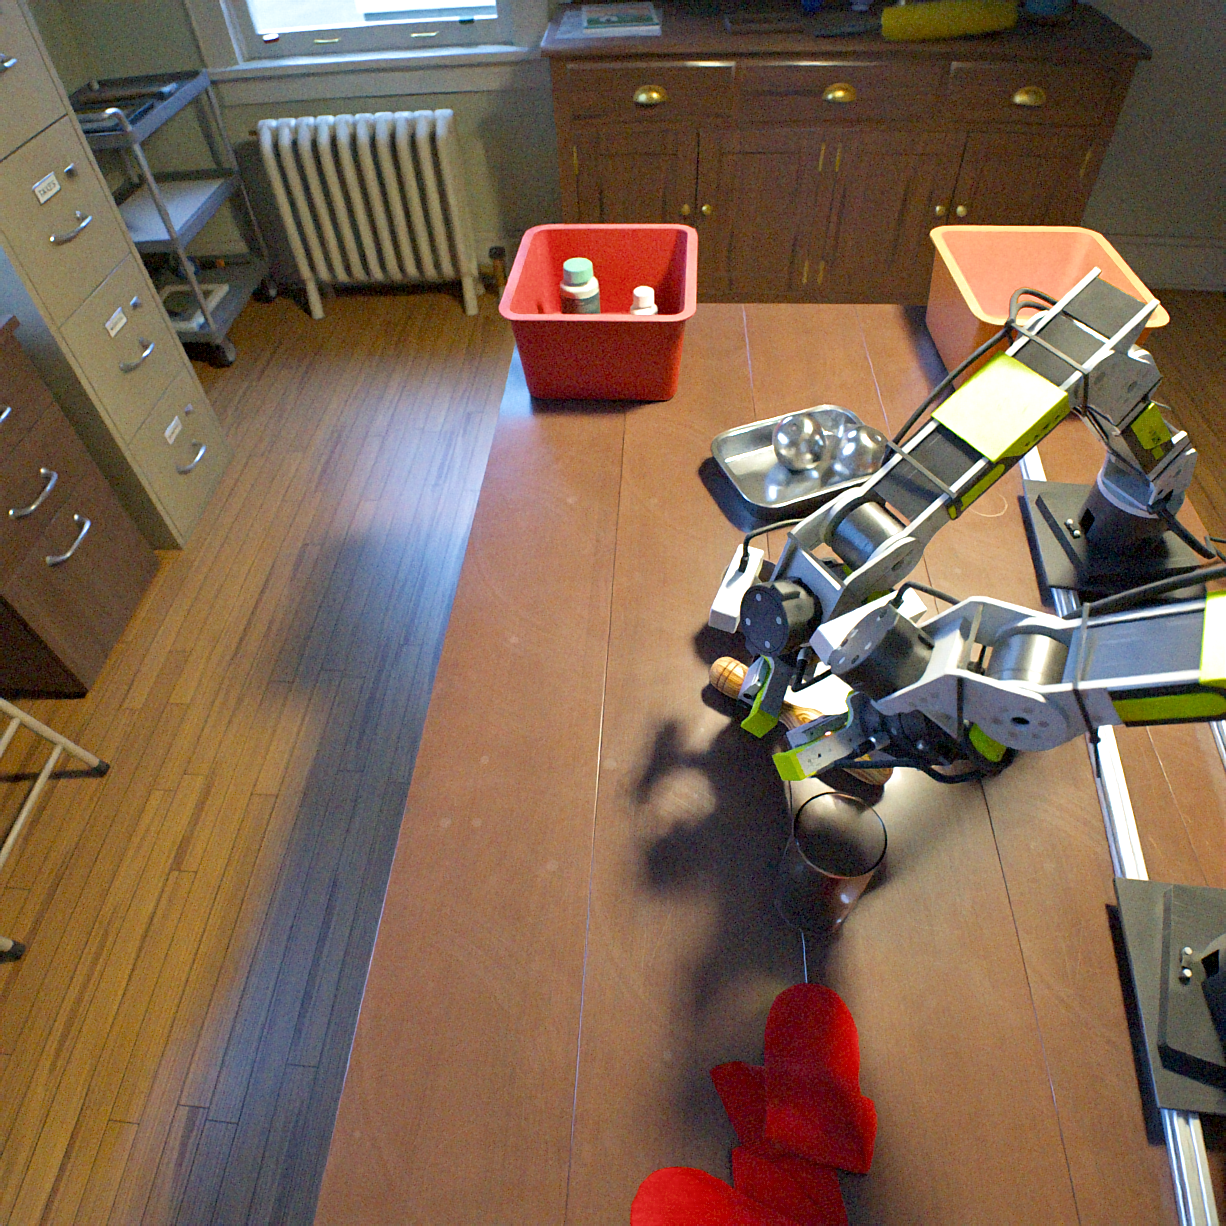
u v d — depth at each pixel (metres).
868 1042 0.635
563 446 1.139
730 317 1.343
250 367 2.692
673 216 2.308
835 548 0.661
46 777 1.554
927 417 1.150
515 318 1.086
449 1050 0.645
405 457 2.336
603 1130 0.604
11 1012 1.375
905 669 0.526
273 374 2.656
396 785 1.651
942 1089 0.609
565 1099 0.619
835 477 1.073
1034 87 1.954
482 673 0.891
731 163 2.182
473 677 0.888
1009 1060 0.620
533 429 1.168
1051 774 0.780
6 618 1.595
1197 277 2.766
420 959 0.694
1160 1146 0.572
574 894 0.727
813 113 2.052
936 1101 0.604
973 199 2.205
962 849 0.736
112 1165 1.218
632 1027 0.652
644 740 0.827
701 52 1.951
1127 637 0.453
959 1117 0.596
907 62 1.943
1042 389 0.598
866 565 0.619
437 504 2.198
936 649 0.536
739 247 2.367
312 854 1.559
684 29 2.020
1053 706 0.461
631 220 2.325
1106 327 0.588
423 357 2.674
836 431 1.128
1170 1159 0.563
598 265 1.297
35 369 1.601
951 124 2.052
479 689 0.877
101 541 1.827
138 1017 1.368
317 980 1.404
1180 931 0.636
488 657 0.905
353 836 1.581
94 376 1.755
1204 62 2.259
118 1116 1.265
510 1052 0.643
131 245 1.858
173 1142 1.239
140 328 1.910
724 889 0.723
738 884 0.726
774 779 0.792
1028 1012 0.642
